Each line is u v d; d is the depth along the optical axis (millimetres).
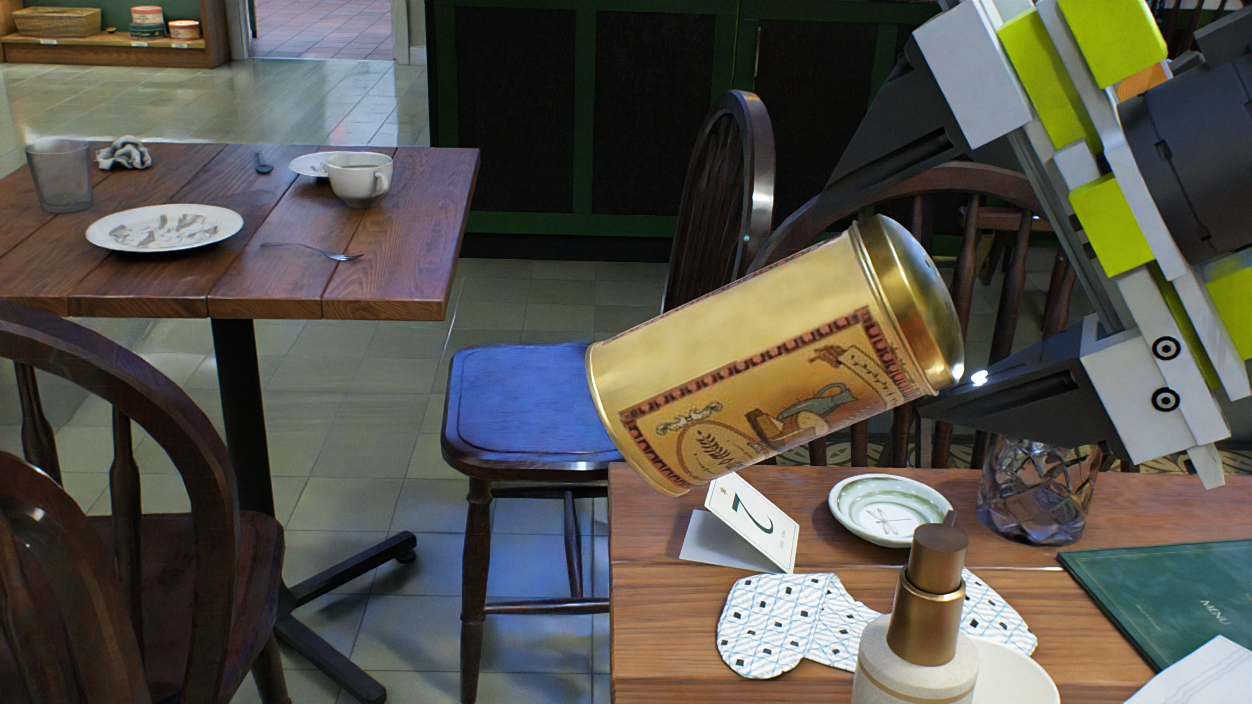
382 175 1548
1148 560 845
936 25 347
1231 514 920
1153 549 859
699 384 368
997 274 3630
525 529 2200
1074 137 351
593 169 3457
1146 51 324
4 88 5660
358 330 3053
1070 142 352
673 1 3245
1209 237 337
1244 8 335
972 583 786
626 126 3403
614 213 3518
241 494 1755
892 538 830
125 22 6479
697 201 1778
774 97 3375
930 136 370
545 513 2255
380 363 2868
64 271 1332
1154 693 713
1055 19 333
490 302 3269
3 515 742
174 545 1344
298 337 2998
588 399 1731
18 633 755
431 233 1503
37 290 1275
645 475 390
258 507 1769
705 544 855
